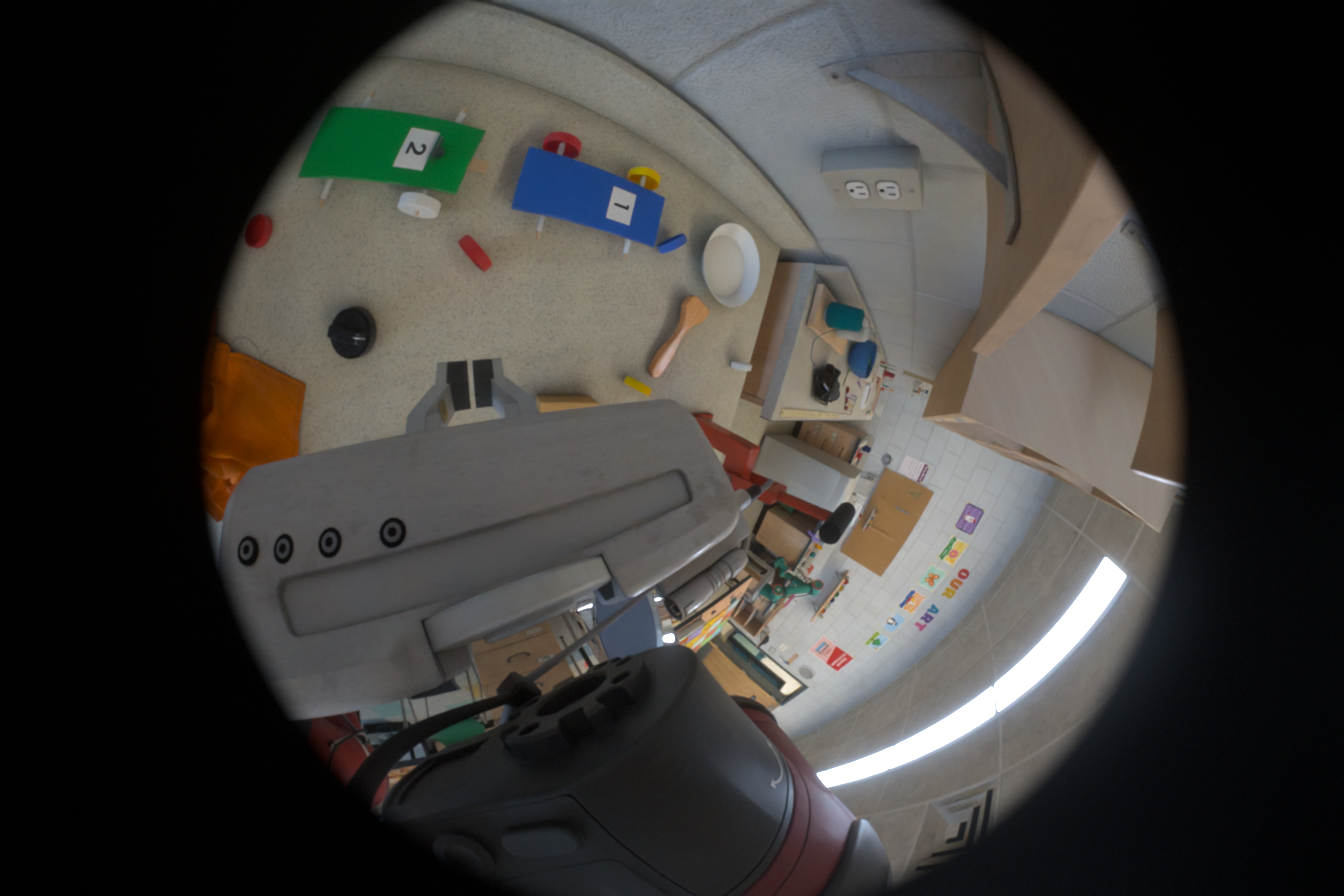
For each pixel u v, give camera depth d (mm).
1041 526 1061
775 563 2516
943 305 416
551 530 68
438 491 52
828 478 1855
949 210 175
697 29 64
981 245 189
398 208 88
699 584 90
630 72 105
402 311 141
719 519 99
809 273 512
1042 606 644
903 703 1475
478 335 207
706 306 399
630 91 128
